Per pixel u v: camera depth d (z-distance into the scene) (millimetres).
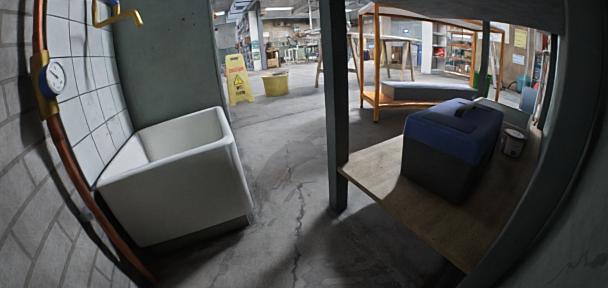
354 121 1510
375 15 1087
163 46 654
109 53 470
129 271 364
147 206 428
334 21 426
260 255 558
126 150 545
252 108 2068
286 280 483
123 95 628
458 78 3937
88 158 326
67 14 163
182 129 809
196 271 488
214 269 502
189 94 808
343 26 443
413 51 5576
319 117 1636
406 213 420
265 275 496
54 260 112
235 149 530
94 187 340
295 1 8558
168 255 525
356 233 618
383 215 676
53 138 170
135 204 406
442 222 379
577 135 92
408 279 447
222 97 898
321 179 896
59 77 158
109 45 462
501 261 202
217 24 8256
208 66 804
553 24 195
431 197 454
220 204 549
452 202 419
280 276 494
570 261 54
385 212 687
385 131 1315
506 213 352
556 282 58
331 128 573
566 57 84
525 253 187
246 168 1013
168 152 807
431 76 3901
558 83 472
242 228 658
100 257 266
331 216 695
